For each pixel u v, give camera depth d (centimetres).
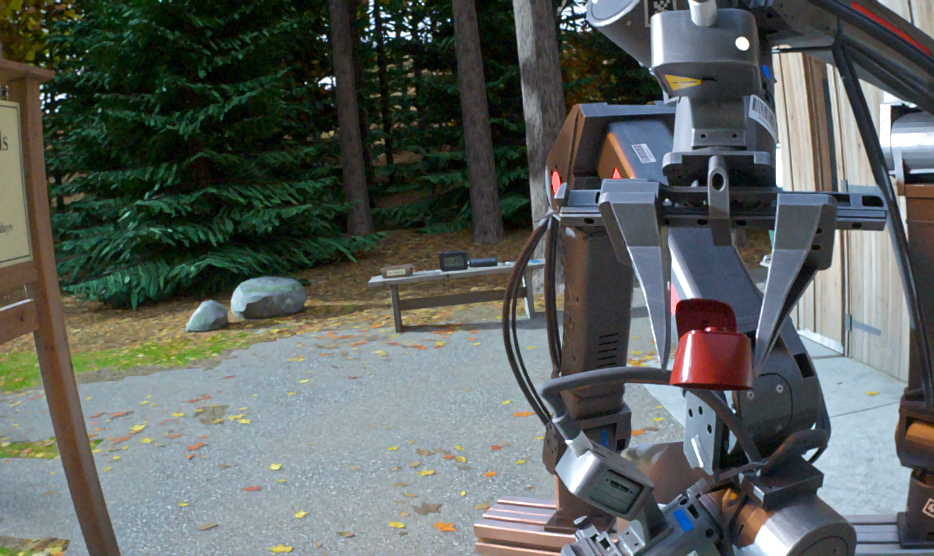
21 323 187.2
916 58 33.7
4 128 179.1
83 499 207.6
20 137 188.9
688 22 28.2
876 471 241.1
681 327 34.5
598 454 39.8
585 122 51.3
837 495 230.0
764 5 35.8
